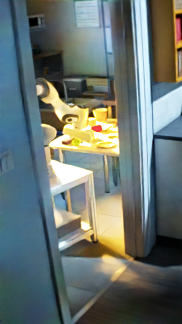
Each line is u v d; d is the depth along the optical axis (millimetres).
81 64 6939
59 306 2028
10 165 1568
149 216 2786
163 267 2757
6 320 1708
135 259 2867
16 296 1743
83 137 2988
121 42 2283
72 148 3004
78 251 3005
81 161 4594
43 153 1725
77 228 3019
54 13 6753
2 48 1450
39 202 1777
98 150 2927
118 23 2242
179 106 2964
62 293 2026
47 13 6810
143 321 2291
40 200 1768
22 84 1558
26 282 1789
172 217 2852
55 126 5146
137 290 2555
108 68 6262
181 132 2660
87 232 2996
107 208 3578
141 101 2415
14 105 1554
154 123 2636
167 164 2700
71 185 2762
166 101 2747
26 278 1784
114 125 3432
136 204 2714
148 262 2823
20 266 1736
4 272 1654
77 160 4627
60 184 2709
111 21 2268
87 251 2999
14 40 1492
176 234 2896
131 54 2300
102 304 2454
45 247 1869
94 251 2993
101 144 3021
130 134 2514
